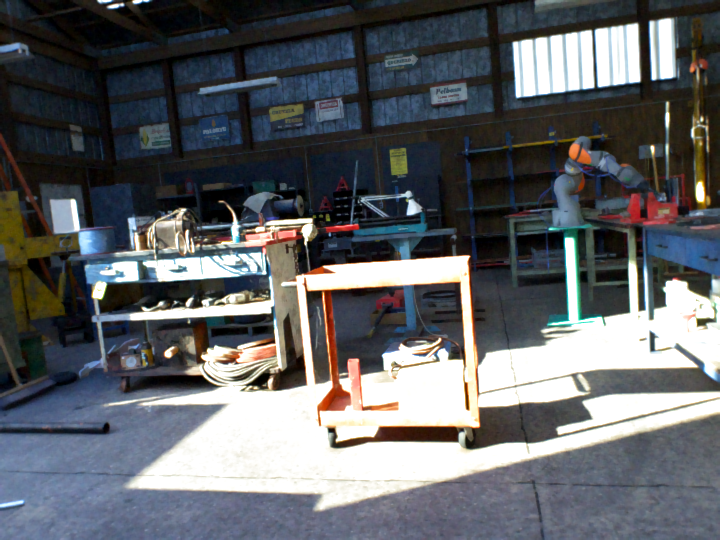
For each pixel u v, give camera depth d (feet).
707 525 5.767
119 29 33.128
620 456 7.448
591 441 7.980
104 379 13.957
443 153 30.414
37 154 29.717
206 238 12.040
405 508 6.649
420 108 31.006
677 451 7.437
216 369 11.862
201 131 33.925
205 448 9.010
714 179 27.642
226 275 11.700
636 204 11.449
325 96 32.109
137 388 12.873
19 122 28.833
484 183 30.125
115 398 12.237
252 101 33.129
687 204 28.048
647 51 27.651
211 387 12.416
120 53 33.869
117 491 7.769
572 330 14.597
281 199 21.602
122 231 26.321
